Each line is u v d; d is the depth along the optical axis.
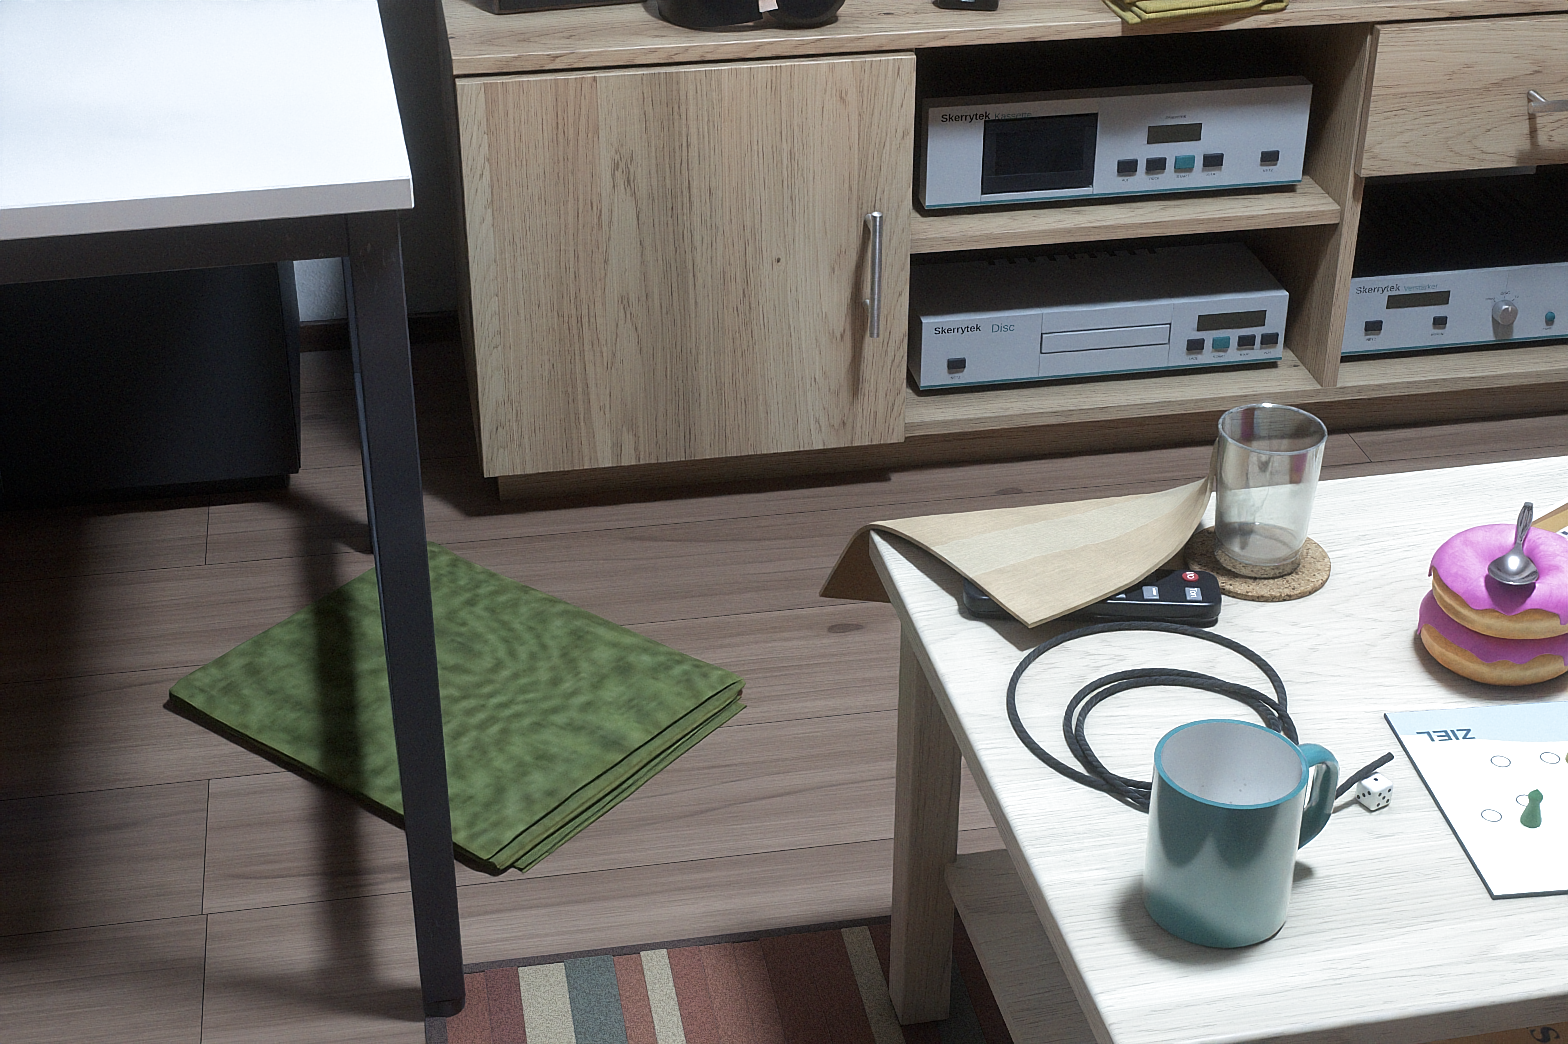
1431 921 1.284
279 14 1.758
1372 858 1.332
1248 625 1.545
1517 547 1.465
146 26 1.734
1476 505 1.684
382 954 1.903
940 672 1.498
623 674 2.217
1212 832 1.225
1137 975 1.246
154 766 2.127
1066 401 2.589
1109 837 1.349
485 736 2.127
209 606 2.364
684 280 2.394
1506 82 2.446
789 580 2.408
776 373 2.466
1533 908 1.294
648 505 2.543
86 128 1.549
